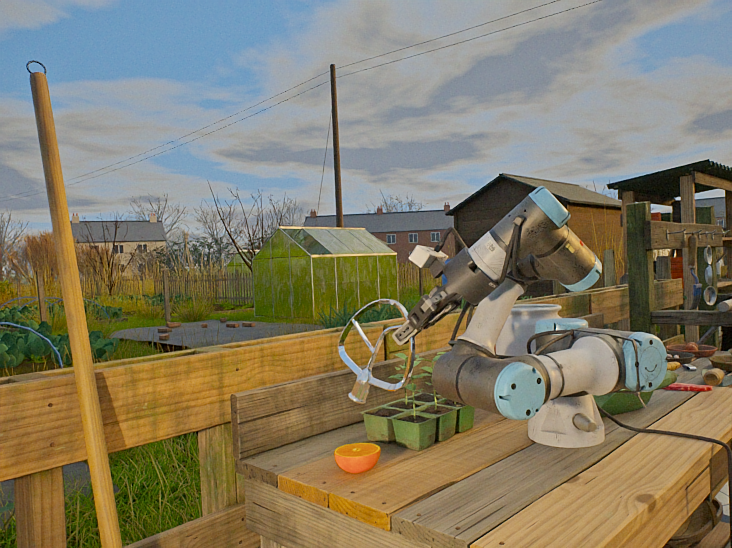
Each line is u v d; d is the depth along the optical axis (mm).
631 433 1035
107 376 896
